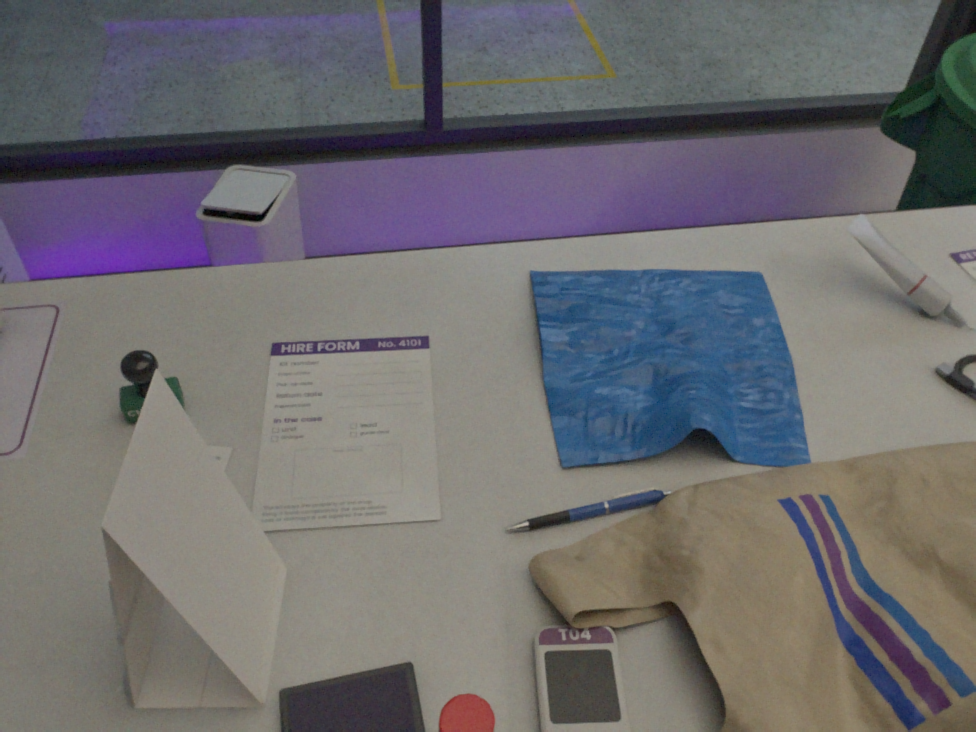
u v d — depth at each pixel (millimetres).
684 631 603
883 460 702
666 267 893
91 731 543
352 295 847
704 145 2292
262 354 785
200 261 2288
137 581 503
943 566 633
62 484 676
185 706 555
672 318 821
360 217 2273
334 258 887
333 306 834
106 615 599
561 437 723
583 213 2389
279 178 1991
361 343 797
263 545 591
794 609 586
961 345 822
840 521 662
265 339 799
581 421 732
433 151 2185
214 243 1914
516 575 631
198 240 2239
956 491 672
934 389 779
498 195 2296
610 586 616
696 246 920
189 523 487
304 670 575
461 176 2233
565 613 581
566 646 577
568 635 583
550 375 770
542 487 688
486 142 2223
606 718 543
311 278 863
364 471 693
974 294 876
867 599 616
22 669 570
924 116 1772
